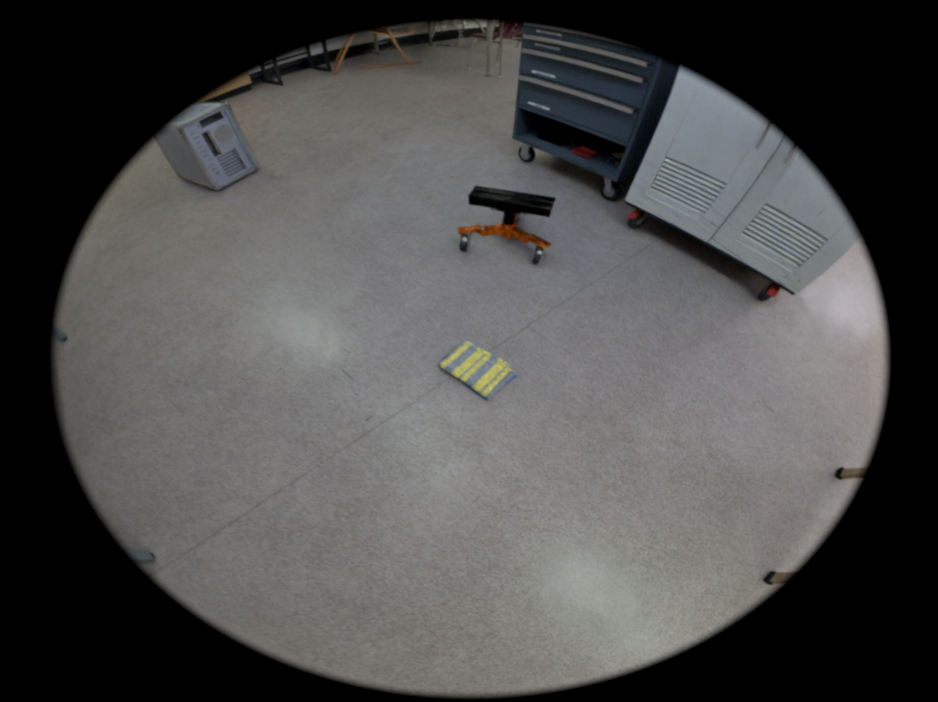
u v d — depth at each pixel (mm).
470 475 936
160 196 1674
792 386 1071
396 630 735
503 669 685
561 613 756
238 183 1691
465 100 2224
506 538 852
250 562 807
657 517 872
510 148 1833
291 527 859
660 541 840
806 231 935
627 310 1232
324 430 1000
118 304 1261
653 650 691
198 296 1273
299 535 849
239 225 1496
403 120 2043
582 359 1126
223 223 1509
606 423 1012
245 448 968
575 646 712
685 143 1017
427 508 891
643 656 684
